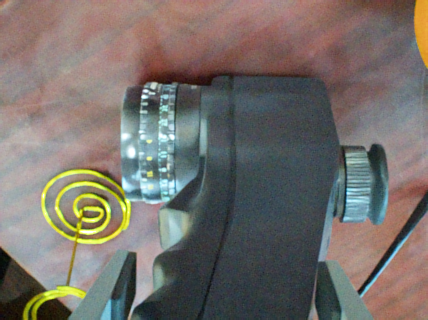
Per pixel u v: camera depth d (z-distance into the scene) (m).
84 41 0.280
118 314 0.164
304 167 0.231
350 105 0.292
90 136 0.301
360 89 0.289
